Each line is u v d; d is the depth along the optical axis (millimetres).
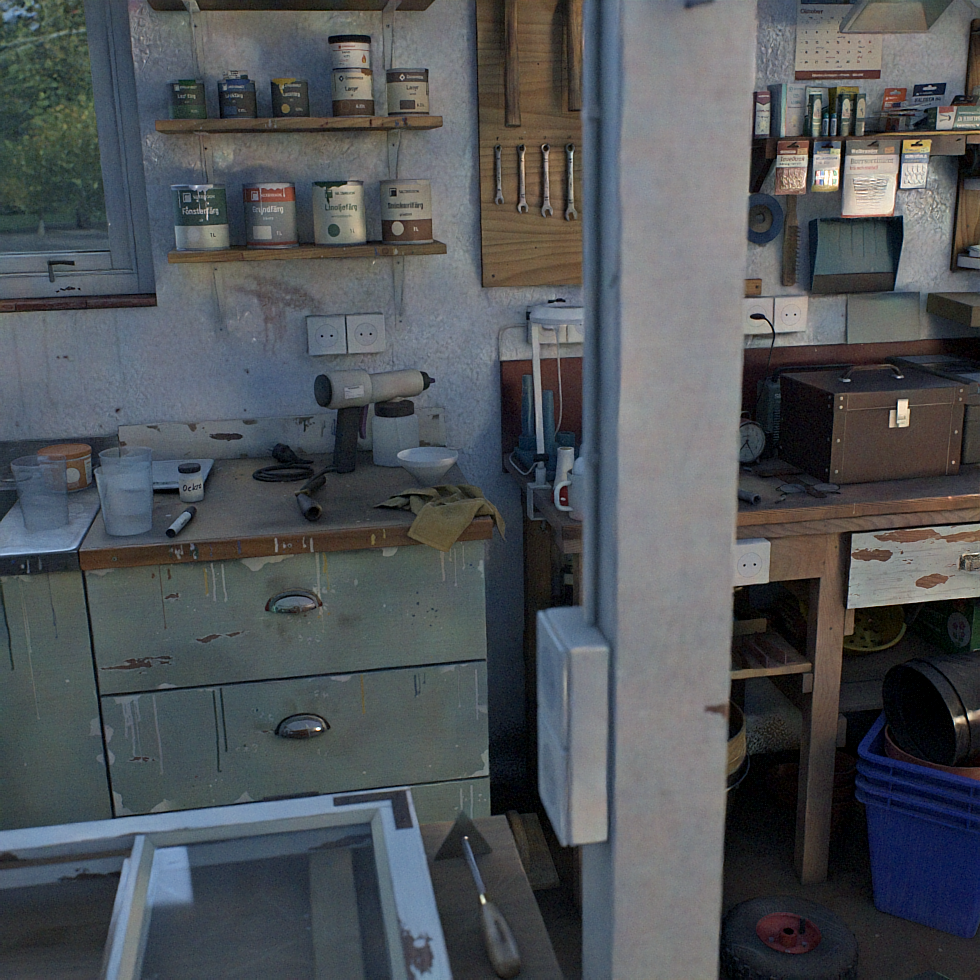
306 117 2299
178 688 2103
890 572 2296
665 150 774
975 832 2188
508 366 2623
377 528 2053
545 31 2442
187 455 2550
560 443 2626
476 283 2581
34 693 2046
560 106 2489
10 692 2038
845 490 2312
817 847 2467
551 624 920
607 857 930
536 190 2527
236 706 2122
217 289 2479
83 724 2078
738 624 2499
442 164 2500
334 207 2319
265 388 2558
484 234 2532
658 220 786
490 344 2624
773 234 2649
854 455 2340
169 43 2339
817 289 2695
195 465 2237
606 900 943
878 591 2302
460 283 2575
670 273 797
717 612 874
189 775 2141
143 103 2360
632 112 763
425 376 2494
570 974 2229
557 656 878
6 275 2481
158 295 2464
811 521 2226
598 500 881
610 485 844
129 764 2114
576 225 2564
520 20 2427
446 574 2128
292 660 2118
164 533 2047
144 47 2332
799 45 2568
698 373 820
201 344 2508
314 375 2570
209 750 2135
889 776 2257
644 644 870
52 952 1100
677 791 910
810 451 2416
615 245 789
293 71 2395
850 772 2582
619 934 936
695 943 952
